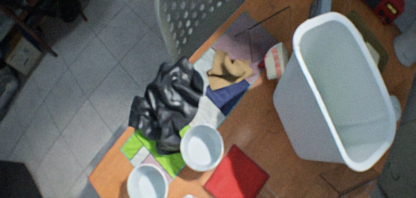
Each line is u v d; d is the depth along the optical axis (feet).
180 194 2.148
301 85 1.522
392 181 3.525
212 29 3.562
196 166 2.055
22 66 4.747
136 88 4.967
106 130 4.735
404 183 3.195
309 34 1.534
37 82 5.033
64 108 4.855
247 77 2.436
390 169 3.392
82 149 4.623
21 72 4.825
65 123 4.765
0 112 4.820
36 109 4.847
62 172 4.478
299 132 1.881
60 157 4.563
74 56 5.191
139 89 4.961
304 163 2.212
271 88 2.409
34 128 4.721
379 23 2.678
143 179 2.156
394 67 2.499
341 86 1.793
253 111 2.349
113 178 2.177
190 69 2.182
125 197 2.132
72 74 5.077
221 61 2.441
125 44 5.241
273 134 2.289
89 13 5.511
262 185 2.149
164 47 5.208
